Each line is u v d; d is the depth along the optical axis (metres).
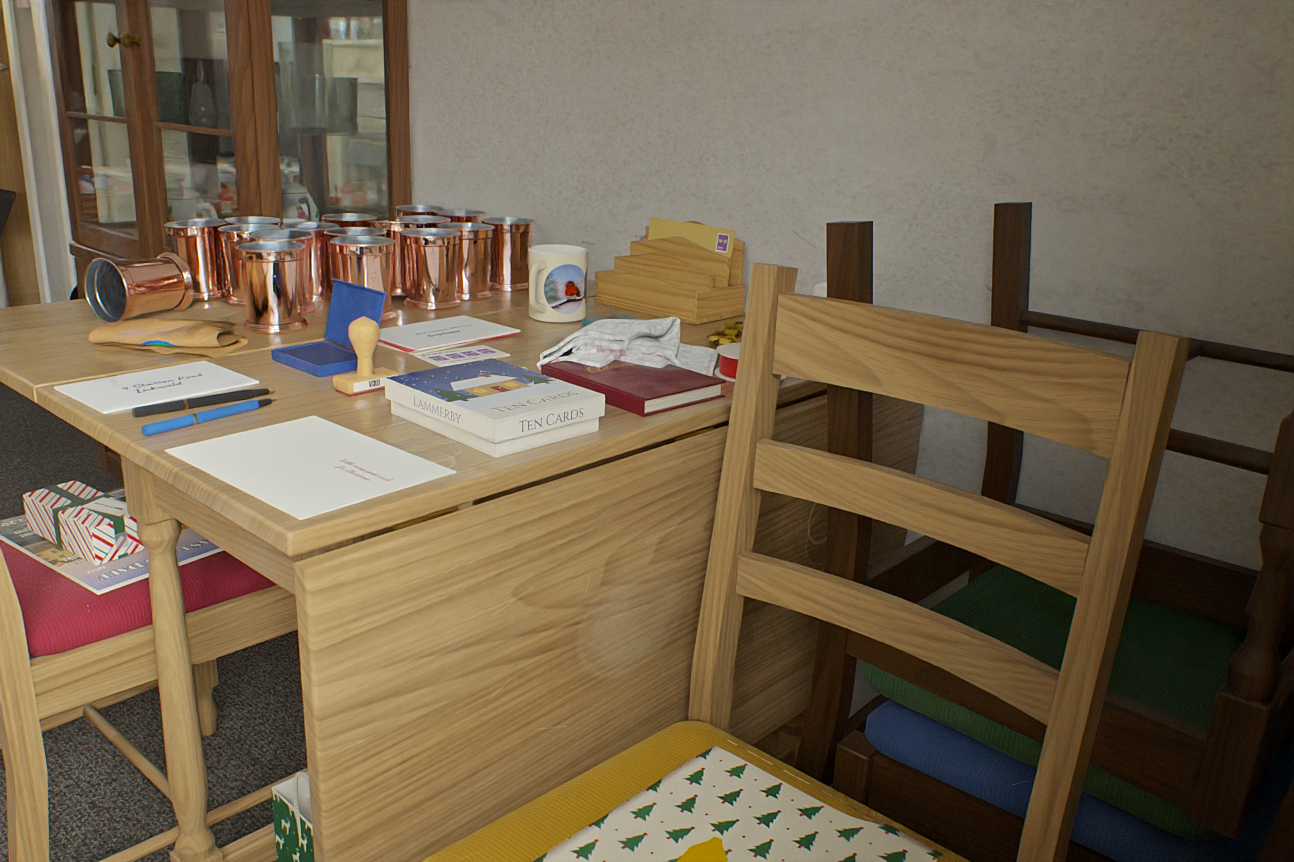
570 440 0.994
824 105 1.459
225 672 1.972
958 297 1.383
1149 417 0.773
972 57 1.306
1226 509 1.212
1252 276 1.146
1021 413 0.866
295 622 1.404
